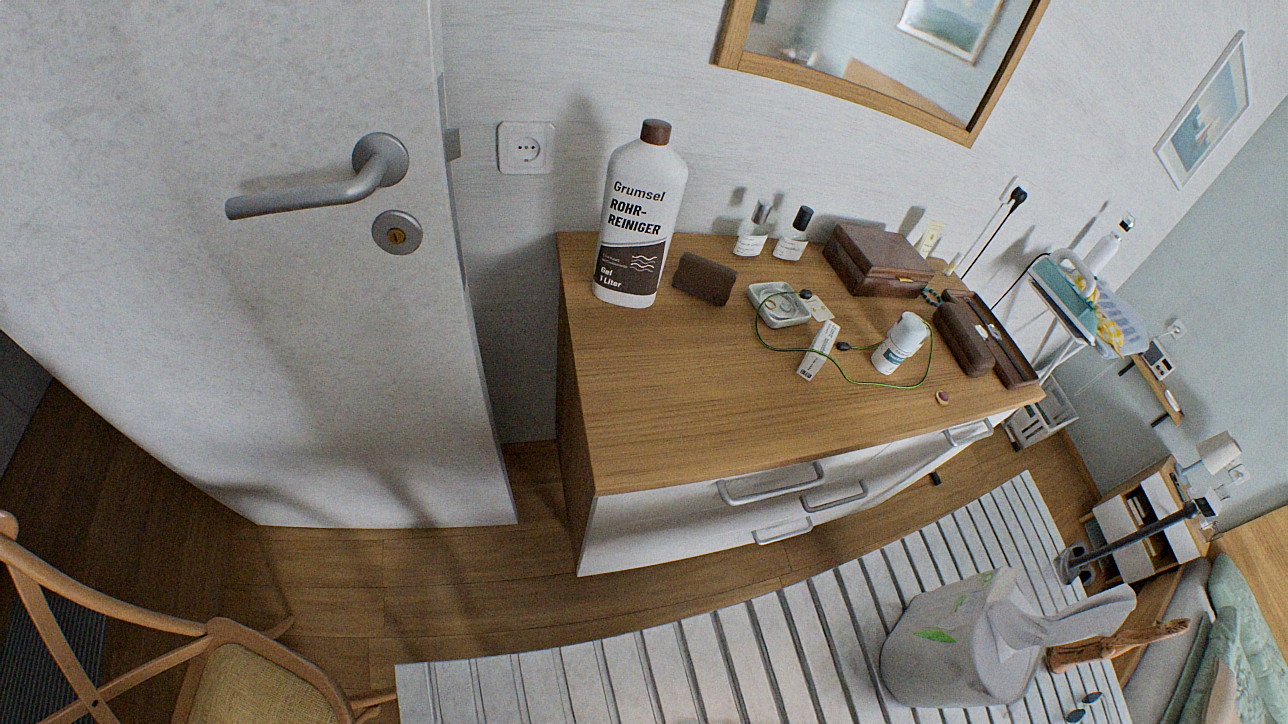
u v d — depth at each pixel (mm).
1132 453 1290
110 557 696
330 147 272
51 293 239
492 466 794
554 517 1167
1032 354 1707
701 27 441
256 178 267
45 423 815
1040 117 568
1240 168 606
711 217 713
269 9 169
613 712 361
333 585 913
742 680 387
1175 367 1018
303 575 904
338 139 269
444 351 505
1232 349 768
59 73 112
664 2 408
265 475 697
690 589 1094
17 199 150
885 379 586
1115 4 327
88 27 105
